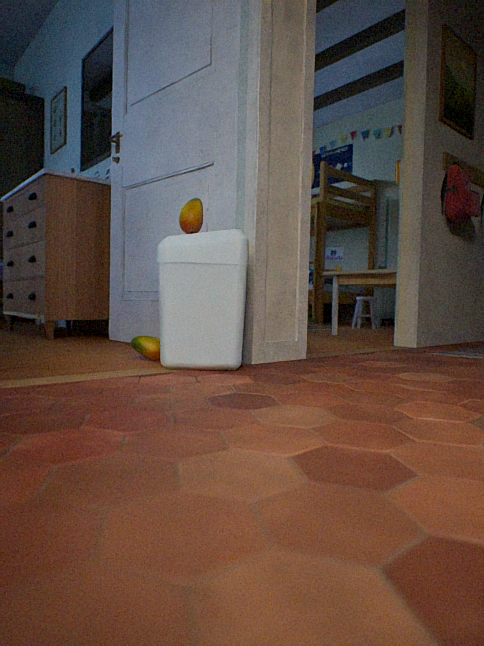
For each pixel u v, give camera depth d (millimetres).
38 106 3751
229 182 1747
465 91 2673
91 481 560
